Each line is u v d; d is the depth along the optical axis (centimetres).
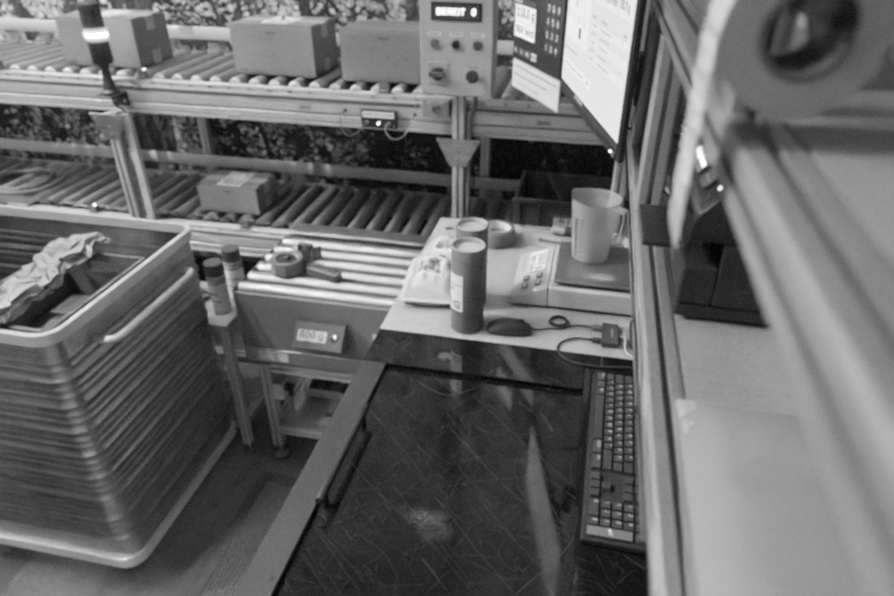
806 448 53.4
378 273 227.7
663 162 102.6
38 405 165.2
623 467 117.8
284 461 257.1
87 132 318.3
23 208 215.1
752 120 47.1
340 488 116.9
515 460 123.2
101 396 172.7
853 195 32.5
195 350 213.7
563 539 108.0
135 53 238.5
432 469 121.0
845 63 35.2
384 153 292.7
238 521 231.3
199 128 297.9
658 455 59.7
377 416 133.3
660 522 53.3
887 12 33.6
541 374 143.6
